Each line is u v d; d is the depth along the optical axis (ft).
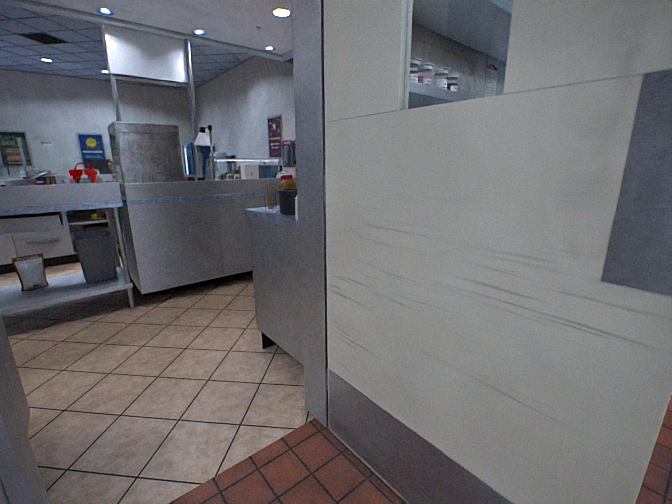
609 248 1.922
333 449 4.515
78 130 32.042
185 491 3.920
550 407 2.337
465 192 2.564
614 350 1.988
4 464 2.504
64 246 12.708
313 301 4.551
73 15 13.261
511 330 2.466
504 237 2.391
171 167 8.986
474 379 2.783
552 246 2.159
